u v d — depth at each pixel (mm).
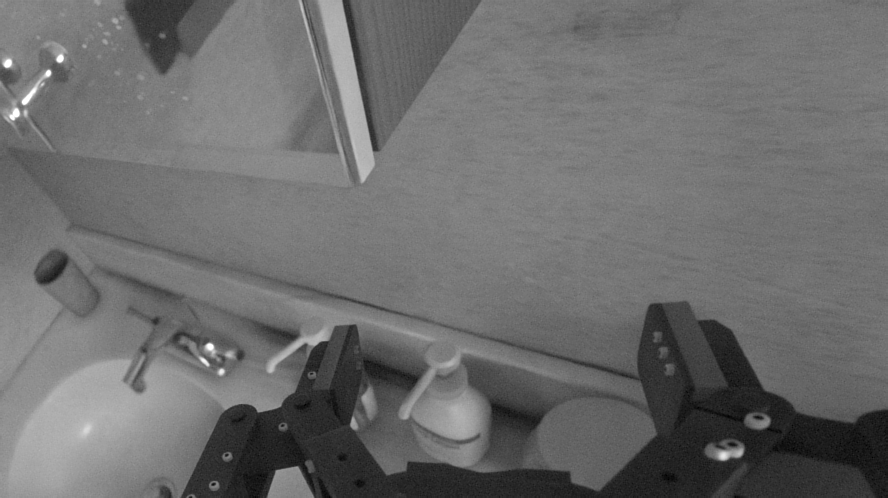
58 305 949
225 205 546
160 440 871
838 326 278
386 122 203
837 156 218
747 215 258
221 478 134
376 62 184
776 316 293
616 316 362
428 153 339
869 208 226
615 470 357
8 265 853
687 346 117
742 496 106
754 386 109
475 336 473
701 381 109
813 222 243
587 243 326
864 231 235
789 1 189
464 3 210
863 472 88
